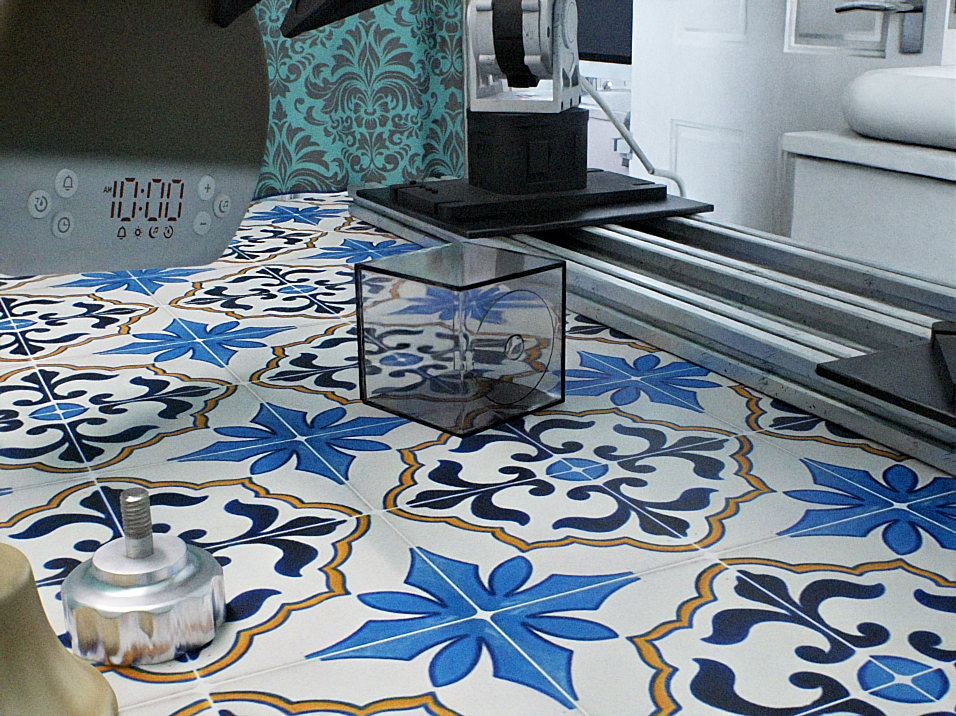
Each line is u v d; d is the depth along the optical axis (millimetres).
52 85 487
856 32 1870
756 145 2138
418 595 438
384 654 399
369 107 1305
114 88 517
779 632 409
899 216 1335
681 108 2347
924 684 378
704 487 528
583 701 371
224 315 818
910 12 1733
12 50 466
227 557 469
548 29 951
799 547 471
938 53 1714
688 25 2295
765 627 413
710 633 409
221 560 466
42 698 342
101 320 810
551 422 609
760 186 2142
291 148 1288
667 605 428
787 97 2041
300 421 615
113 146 525
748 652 397
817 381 606
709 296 808
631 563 460
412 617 422
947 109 1267
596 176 1086
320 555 470
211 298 864
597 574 451
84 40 496
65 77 492
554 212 972
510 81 1005
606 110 1138
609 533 485
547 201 982
